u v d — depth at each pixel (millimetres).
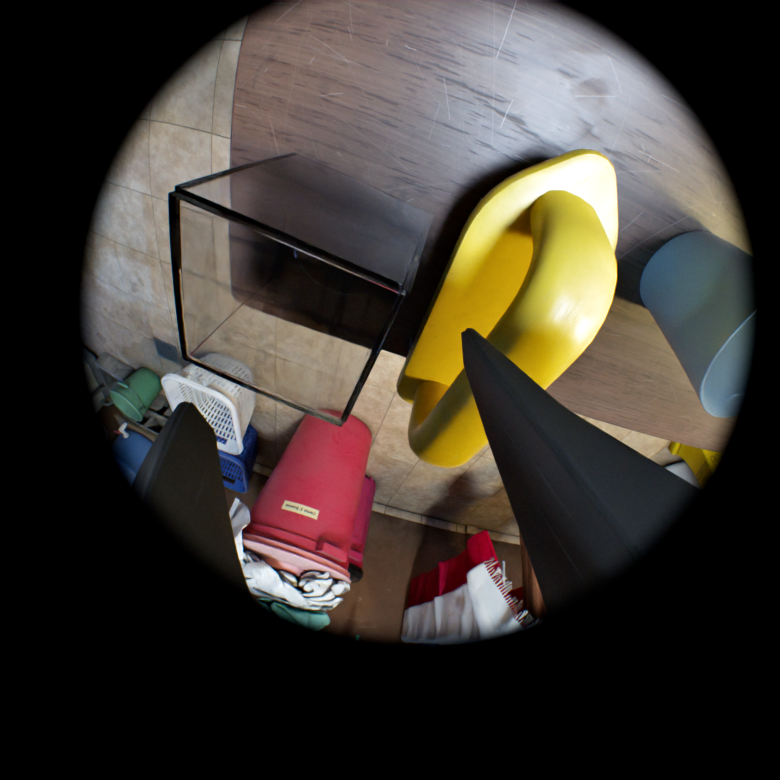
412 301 179
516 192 102
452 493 1928
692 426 210
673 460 1476
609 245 84
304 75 120
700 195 122
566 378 197
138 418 1569
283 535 990
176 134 865
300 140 136
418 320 187
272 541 953
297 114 130
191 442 56
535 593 998
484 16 100
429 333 142
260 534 985
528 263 115
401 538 2026
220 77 758
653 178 123
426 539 2069
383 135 131
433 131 128
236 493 1899
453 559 1371
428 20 104
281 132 135
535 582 1036
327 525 1098
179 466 50
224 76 757
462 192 141
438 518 2210
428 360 151
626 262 147
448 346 144
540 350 83
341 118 129
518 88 114
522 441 50
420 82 117
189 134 863
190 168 929
